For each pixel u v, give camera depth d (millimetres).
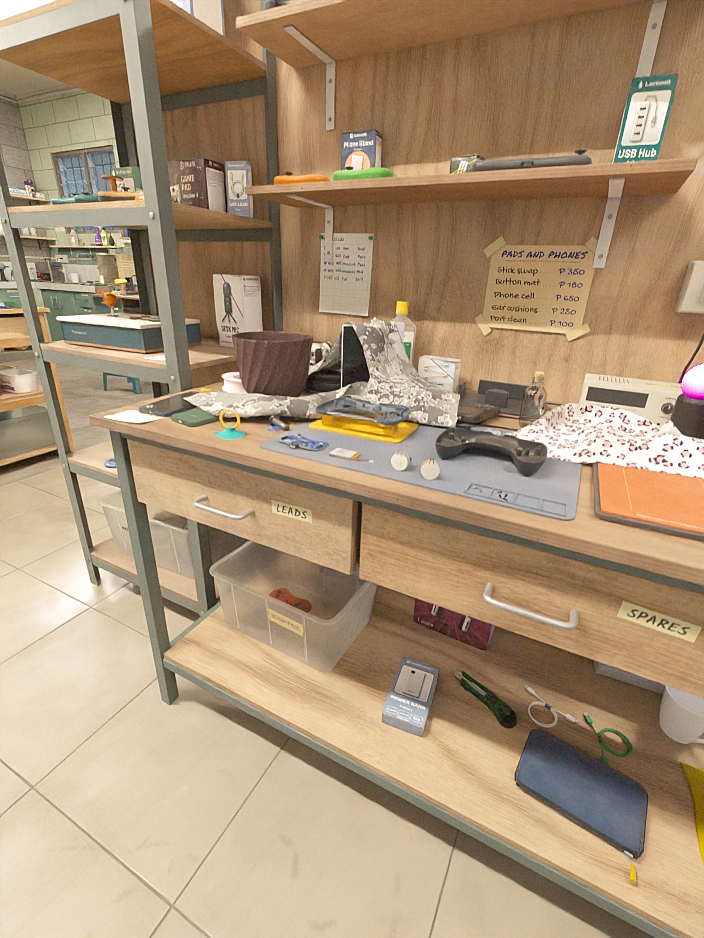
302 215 1149
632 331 910
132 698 1122
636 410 825
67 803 897
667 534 484
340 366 1002
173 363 984
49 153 4968
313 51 943
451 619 1097
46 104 4749
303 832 865
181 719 1074
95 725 1052
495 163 780
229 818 883
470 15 800
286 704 929
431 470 582
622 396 827
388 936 732
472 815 749
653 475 609
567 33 803
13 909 747
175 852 828
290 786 942
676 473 615
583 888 677
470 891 790
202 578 1213
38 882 781
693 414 687
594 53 796
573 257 911
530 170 733
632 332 911
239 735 1042
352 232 1104
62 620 1360
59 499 2064
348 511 640
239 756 997
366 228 1085
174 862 814
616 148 786
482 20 814
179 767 970
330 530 669
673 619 484
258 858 824
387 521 615
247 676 991
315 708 923
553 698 966
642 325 899
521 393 991
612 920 761
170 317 942
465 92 902
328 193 935
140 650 1264
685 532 474
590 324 940
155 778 947
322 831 868
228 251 1288
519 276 966
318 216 1130
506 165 776
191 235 1318
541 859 701
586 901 783
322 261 1162
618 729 904
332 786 945
